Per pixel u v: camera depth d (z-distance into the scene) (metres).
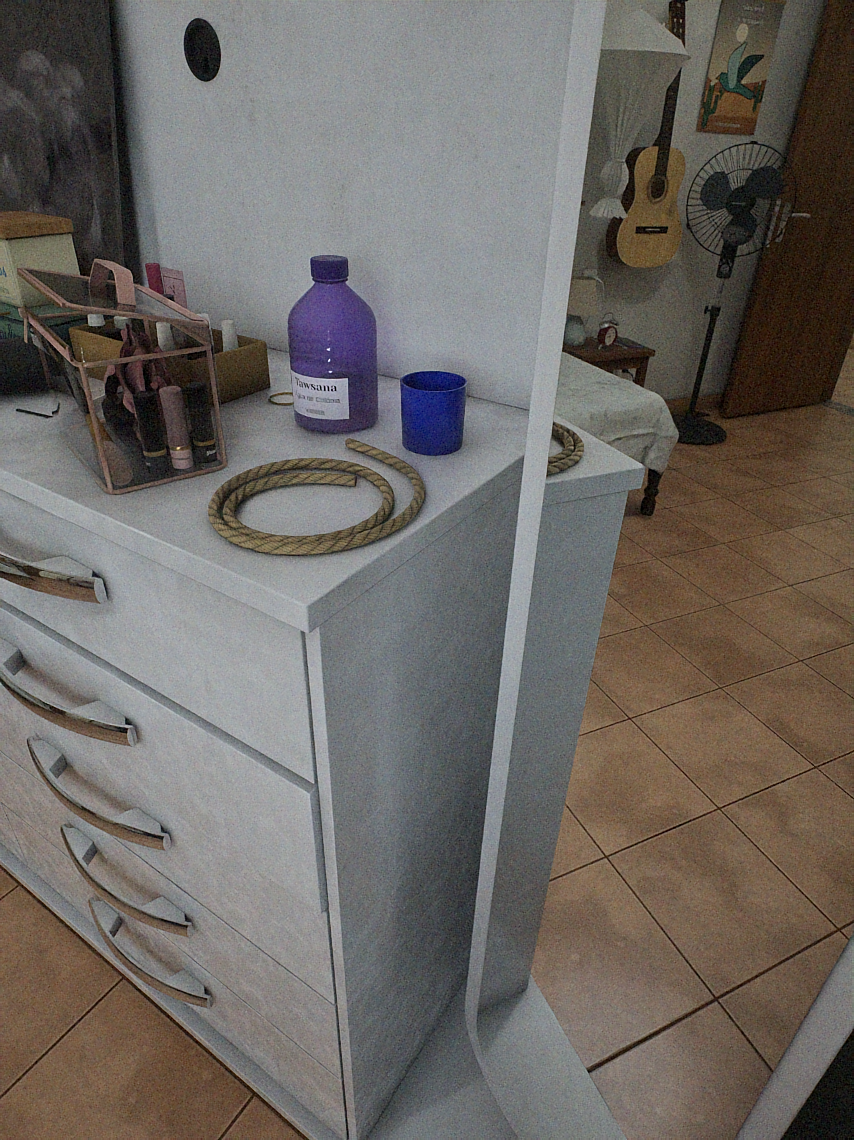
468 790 0.917
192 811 0.777
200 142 0.930
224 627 0.589
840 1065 0.850
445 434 0.707
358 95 0.783
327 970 0.779
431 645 0.690
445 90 0.729
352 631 0.561
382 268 0.861
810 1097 0.882
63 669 0.805
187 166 0.960
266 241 0.941
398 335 0.890
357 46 0.760
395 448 0.731
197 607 0.599
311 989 0.831
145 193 1.024
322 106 0.812
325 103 0.809
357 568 0.537
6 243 0.840
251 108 0.865
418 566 0.618
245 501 0.623
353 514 0.609
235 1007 1.019
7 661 0.837
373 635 0.591
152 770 0.789
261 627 0.558
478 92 0.712
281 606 0.510
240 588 0.529
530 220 0.739
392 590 0.594
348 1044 0.845
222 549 0.555
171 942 1.056
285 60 0.813
